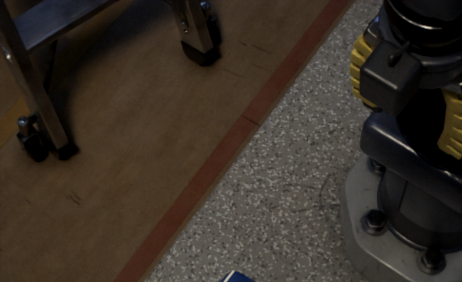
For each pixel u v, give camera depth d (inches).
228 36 83.32
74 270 70.86
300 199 33.15
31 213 73.66
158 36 83.46
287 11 84.86
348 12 37.96
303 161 34.02
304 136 34.62
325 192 33.29
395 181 28.45
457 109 17.75
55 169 75.91
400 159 26.03
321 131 34.73
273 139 34.56
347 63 36.47
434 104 23.96
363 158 31.89
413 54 16.46
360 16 37.81
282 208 32.96
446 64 16.34
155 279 31.52
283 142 34.48
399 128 25.97
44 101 71.03
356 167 31.70
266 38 83.13
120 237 72.40
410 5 15.23
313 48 82.43
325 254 31.94
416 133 25.89
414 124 25.48
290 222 32.65
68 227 72.93
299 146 34.38
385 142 26.00
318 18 84.31
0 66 81.96
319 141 34.48
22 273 70.74
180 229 72.72
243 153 34.26
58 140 73.46
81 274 70.67
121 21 84.53
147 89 80.22
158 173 75.56
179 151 76.69
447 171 25.24
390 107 16.46
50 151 76.22
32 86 69.76
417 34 15.65
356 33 37.31
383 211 30.57
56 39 70.51
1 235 72.58
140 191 74.66
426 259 29.34
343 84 35.91
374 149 26.58
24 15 70.21
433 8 14.72
